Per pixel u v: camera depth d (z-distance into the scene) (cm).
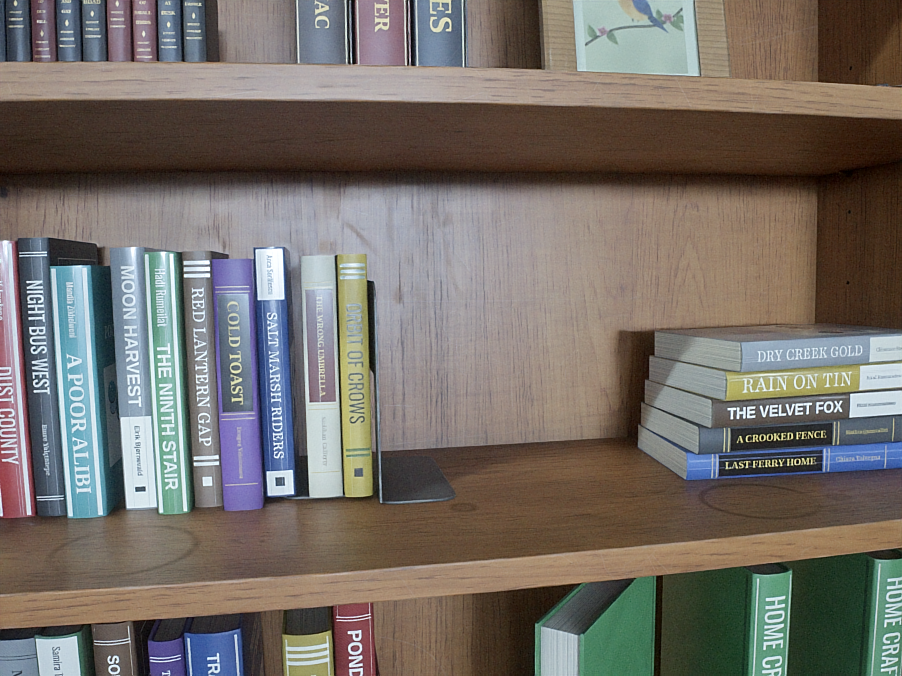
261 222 63.0
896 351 54.9
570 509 49.3
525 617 70.2
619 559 42.3
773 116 42.3
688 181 69.1
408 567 40.3
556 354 68.4
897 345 54.9
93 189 60.4
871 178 64.1
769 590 53.7
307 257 50.4
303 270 50.5
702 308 70.5
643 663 56.1
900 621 56.1
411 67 37.9
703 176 69.3
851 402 55.0
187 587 38.3
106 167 57.5
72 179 60.1
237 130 44.3
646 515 47.7
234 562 41.1
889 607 55.8
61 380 47.8
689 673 63.8
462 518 48.0
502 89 38.8
